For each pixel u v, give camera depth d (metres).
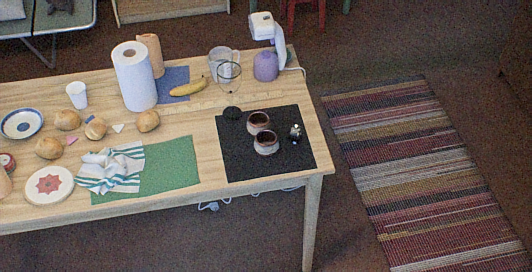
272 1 3.960
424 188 2.962
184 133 2.176
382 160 3.079
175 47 3.670
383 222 2.837
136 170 2.057
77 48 3.671
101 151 2.120
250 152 2.115
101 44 3.693
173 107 2.254
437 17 3.837
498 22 3.800
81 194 2.005
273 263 2.708
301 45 3.672
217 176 2.049
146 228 2.833
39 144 2.062
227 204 2.918
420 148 3.128
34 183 2.023
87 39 3.725
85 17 3.385
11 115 2.208
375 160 3.079
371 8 3.903
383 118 3.267
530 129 3.215
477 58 3.583
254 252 2.745
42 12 3.417
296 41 3.697
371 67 3.540
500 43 3.669
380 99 3.361
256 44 3.682
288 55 2.396
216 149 2.126
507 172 3.030
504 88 3.417
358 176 3.014
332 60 3.582
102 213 2.068
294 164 2.079
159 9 3.758
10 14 3.315
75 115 2.162
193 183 2.028
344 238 2.789
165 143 2.144
